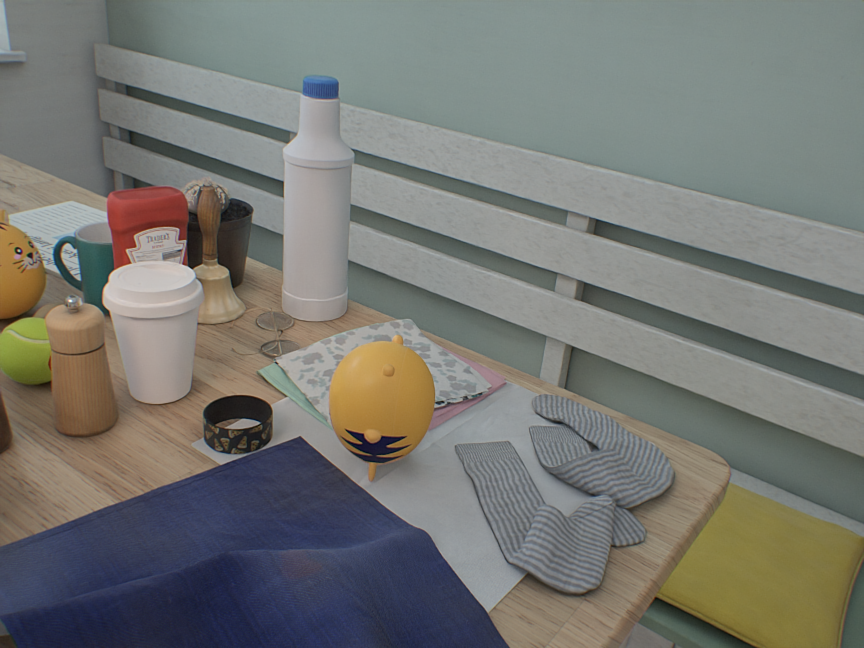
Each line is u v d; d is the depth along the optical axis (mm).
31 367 756
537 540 608
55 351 689
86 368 694
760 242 1116
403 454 686
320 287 963
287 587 537
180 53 1832
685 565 1013
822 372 1177
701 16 1129
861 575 1089
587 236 1277
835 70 1049
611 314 1298
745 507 1128
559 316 1354
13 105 1847
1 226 872
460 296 1471
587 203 1258
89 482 662
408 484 700
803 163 1107
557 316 1356
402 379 654
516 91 1341
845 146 1069
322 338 943
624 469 710
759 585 984
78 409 704
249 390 820
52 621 478
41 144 1931
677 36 1157
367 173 1518
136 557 587
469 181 1382
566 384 1461
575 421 803
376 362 657
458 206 1412
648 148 1234
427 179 1511
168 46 1850
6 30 1785
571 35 1254
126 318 724
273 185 1777
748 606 956
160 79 1809
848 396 1115
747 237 1124
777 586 987
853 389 1158
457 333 1582
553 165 1274
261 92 1625
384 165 1565
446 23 1384
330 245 945
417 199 1464
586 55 1249
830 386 1176
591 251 1280
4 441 684
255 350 900
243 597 536
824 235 1063
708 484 747
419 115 1478
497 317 1510
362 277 1695
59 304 852
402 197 1484
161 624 505
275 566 545
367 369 654
